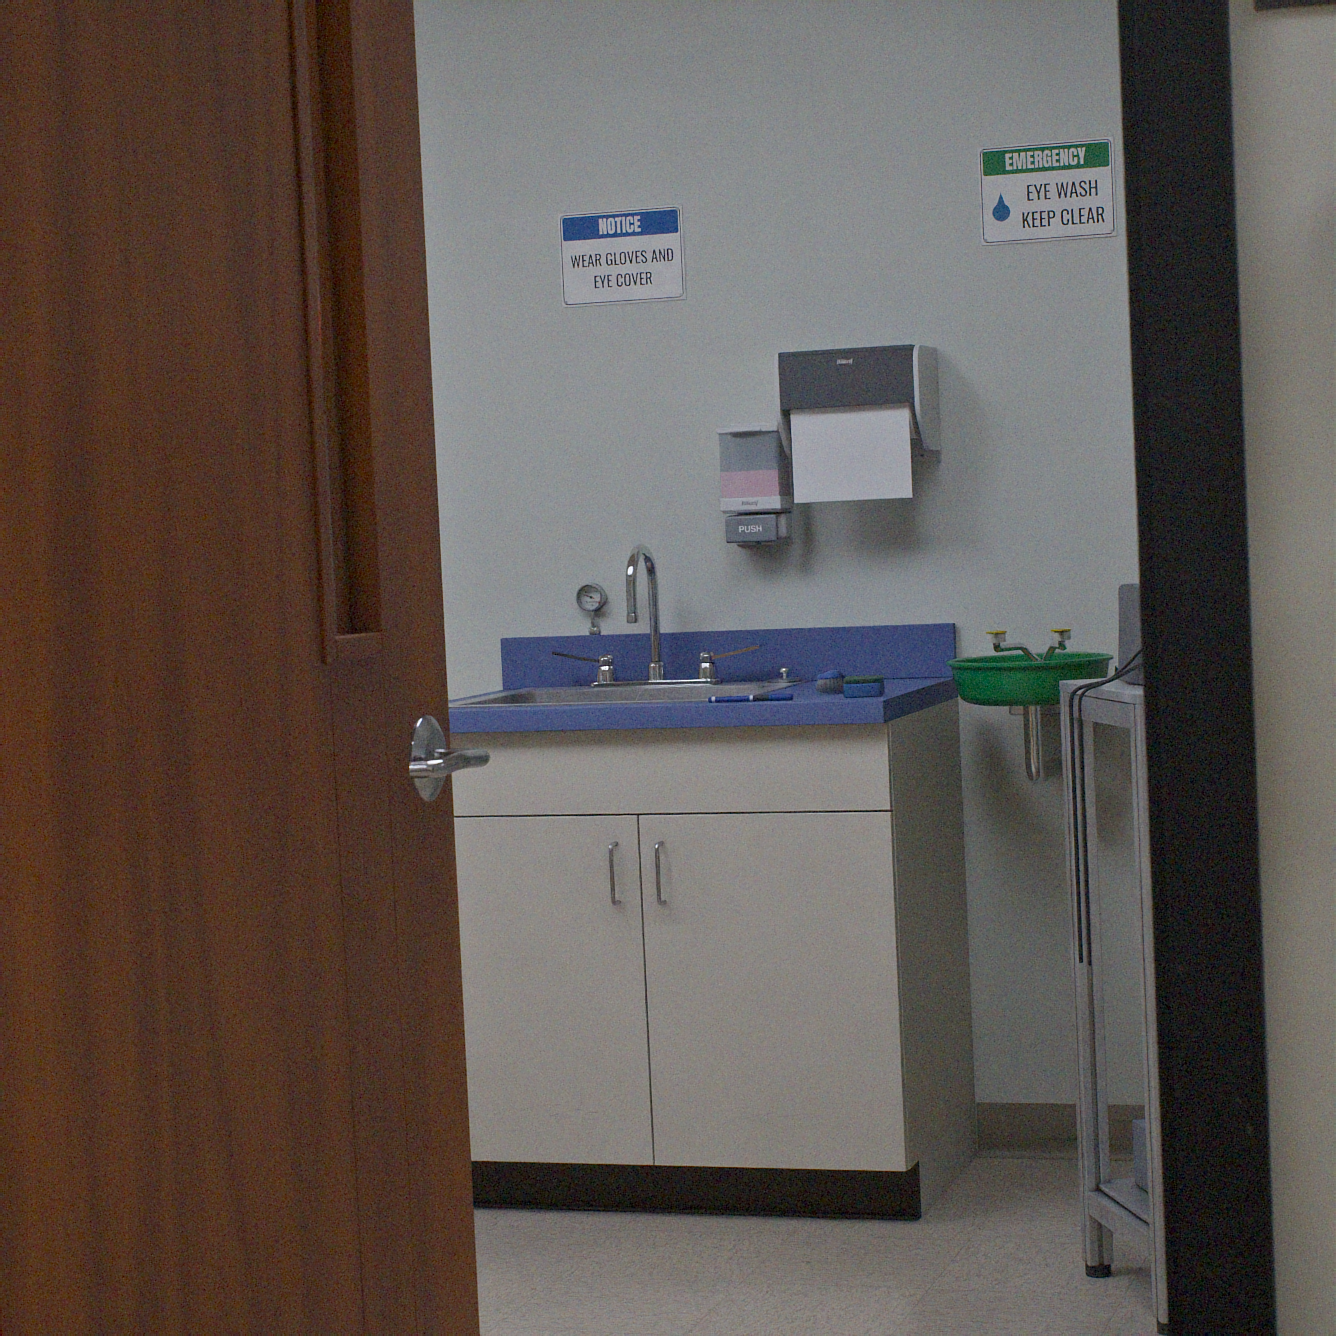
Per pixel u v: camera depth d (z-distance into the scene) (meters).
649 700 5.122
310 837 2.597
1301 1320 1.659
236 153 2.495
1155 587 1.692
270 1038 2.508
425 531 2.871
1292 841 1.644
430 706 2.870
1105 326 5.336
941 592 5.458
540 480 5.682
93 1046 2.216
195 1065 2.374
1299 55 1.617
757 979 5.012
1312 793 1.639
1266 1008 1.654
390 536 2.788
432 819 2.867
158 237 2.354
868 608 5.501
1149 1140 4.277
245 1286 2.449
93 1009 2.218
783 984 4.999
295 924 2.562
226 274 2.470
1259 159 1.627
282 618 2.555
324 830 2.625
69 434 2.208
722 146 5.532
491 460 5.710
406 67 2.859
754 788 4.993
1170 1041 1.706
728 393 5.558
